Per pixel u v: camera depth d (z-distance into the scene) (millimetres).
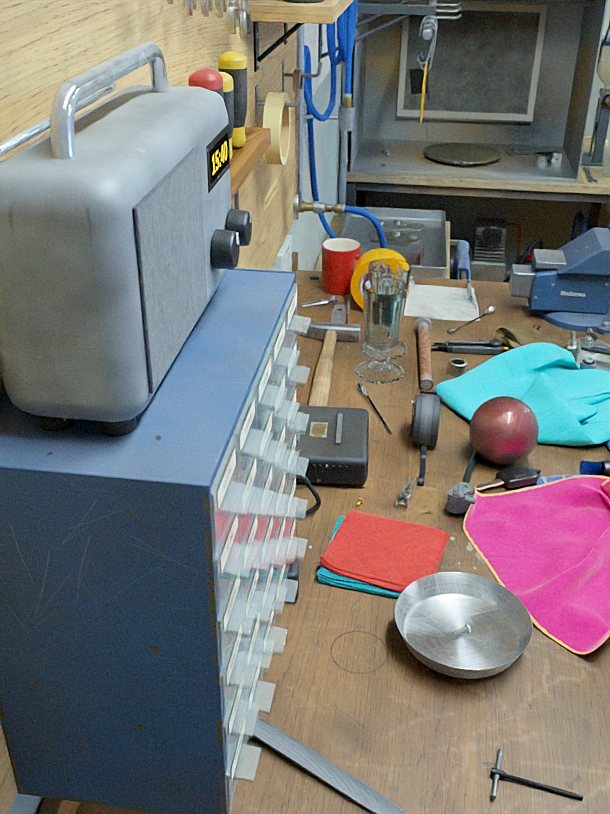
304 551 1106
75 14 627
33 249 446
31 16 560
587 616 994
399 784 819
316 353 1581
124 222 444
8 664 568
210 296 637
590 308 1680
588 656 958
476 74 2950
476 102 2994
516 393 1430
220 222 640
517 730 873
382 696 908
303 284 1858
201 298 594
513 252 3433
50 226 439
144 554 503
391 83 3024
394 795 808
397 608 971
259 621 679
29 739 603
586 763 840
